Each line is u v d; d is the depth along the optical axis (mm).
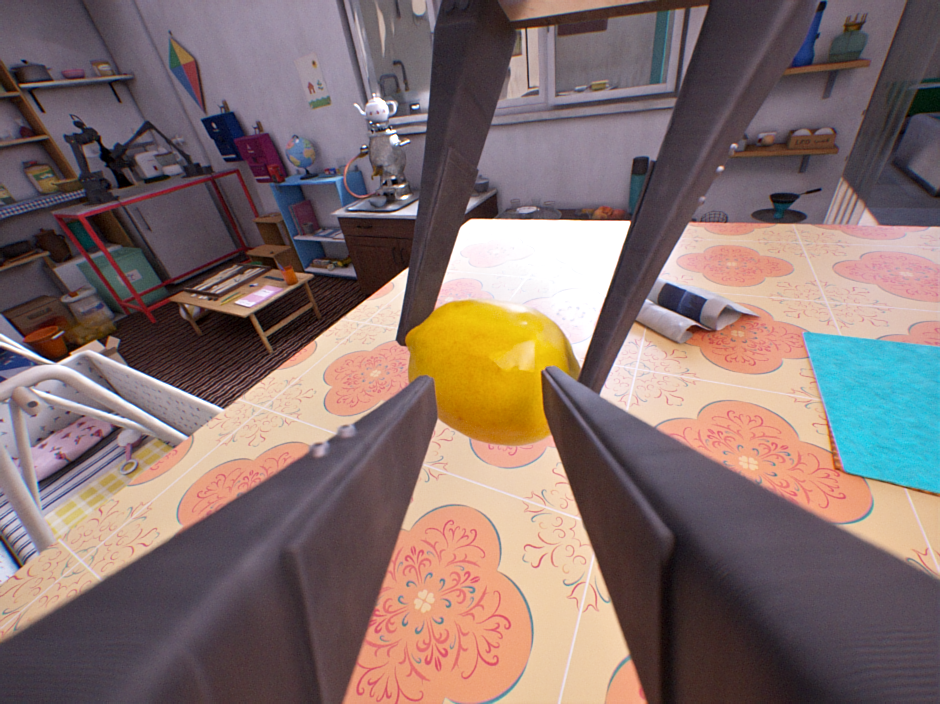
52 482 1112
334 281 3079
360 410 515
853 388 421
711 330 547
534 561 327
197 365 2318
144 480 467
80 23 3042
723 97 95
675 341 539
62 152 3088
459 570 330
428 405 98
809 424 397
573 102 1903
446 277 822
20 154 2894
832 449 368
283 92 2650
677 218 104
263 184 3284
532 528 351
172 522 411
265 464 460
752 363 482
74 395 1289
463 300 141
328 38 2276
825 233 740
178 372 2283
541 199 2213
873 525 310
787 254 694
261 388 588
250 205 3352
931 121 3020
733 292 618
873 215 2675
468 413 125
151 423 668
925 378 417
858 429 379
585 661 267
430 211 150
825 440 379
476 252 913
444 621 300
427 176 150
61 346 2672
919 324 495
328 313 2632
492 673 269
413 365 138
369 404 523
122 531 410
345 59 2300
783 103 1523
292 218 3057
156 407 1197
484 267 836
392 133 2191
